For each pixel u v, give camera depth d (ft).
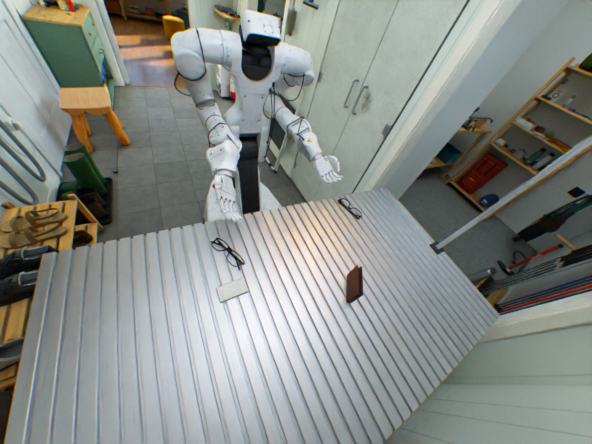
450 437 2.530
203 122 2.808
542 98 6.803
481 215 2.526
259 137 3.283
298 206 2.987
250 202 3.911
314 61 4.826
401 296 2.469
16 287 2.458
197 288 1.948
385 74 3.389
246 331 1.861
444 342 2.237
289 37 5.441
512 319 2.647
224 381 1.562
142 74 9.719
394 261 2.800
